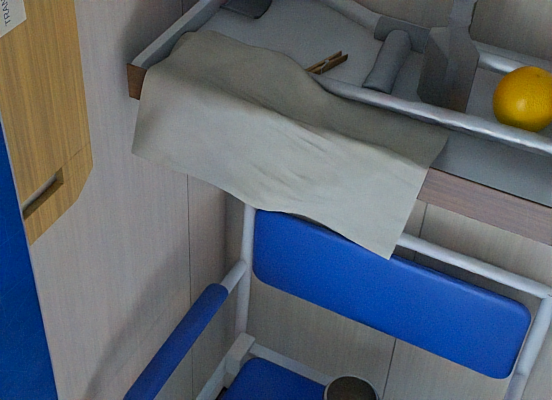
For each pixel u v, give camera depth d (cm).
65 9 98.6
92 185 121.2
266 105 109.7
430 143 105.0
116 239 133.6
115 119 120.6
